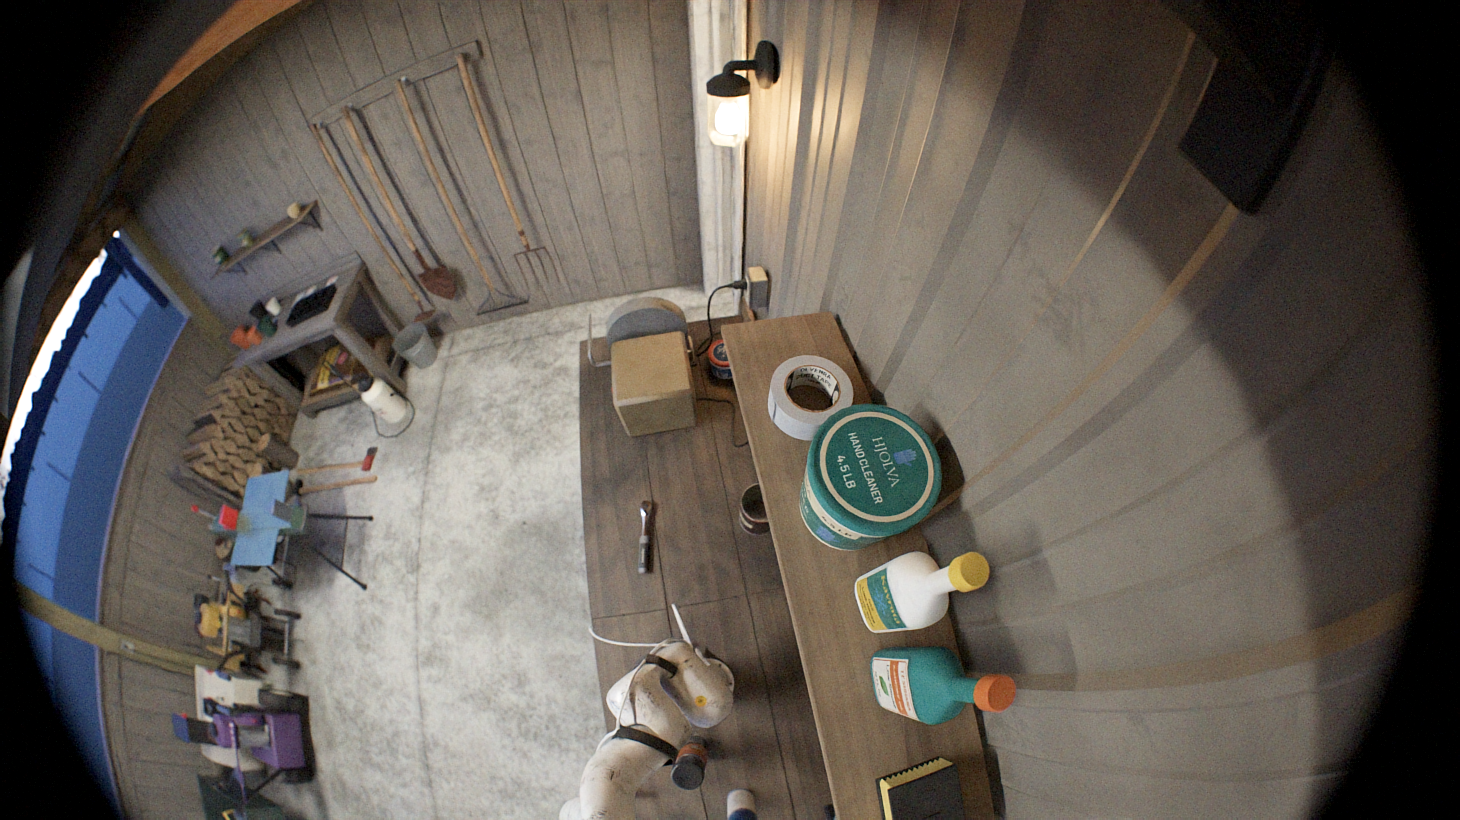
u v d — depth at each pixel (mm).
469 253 2233
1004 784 307
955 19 236
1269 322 87
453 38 1167
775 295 1119
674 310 1178
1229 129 62
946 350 423
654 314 1158
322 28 795
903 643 434
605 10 1276
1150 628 173
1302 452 70
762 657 920
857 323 645
